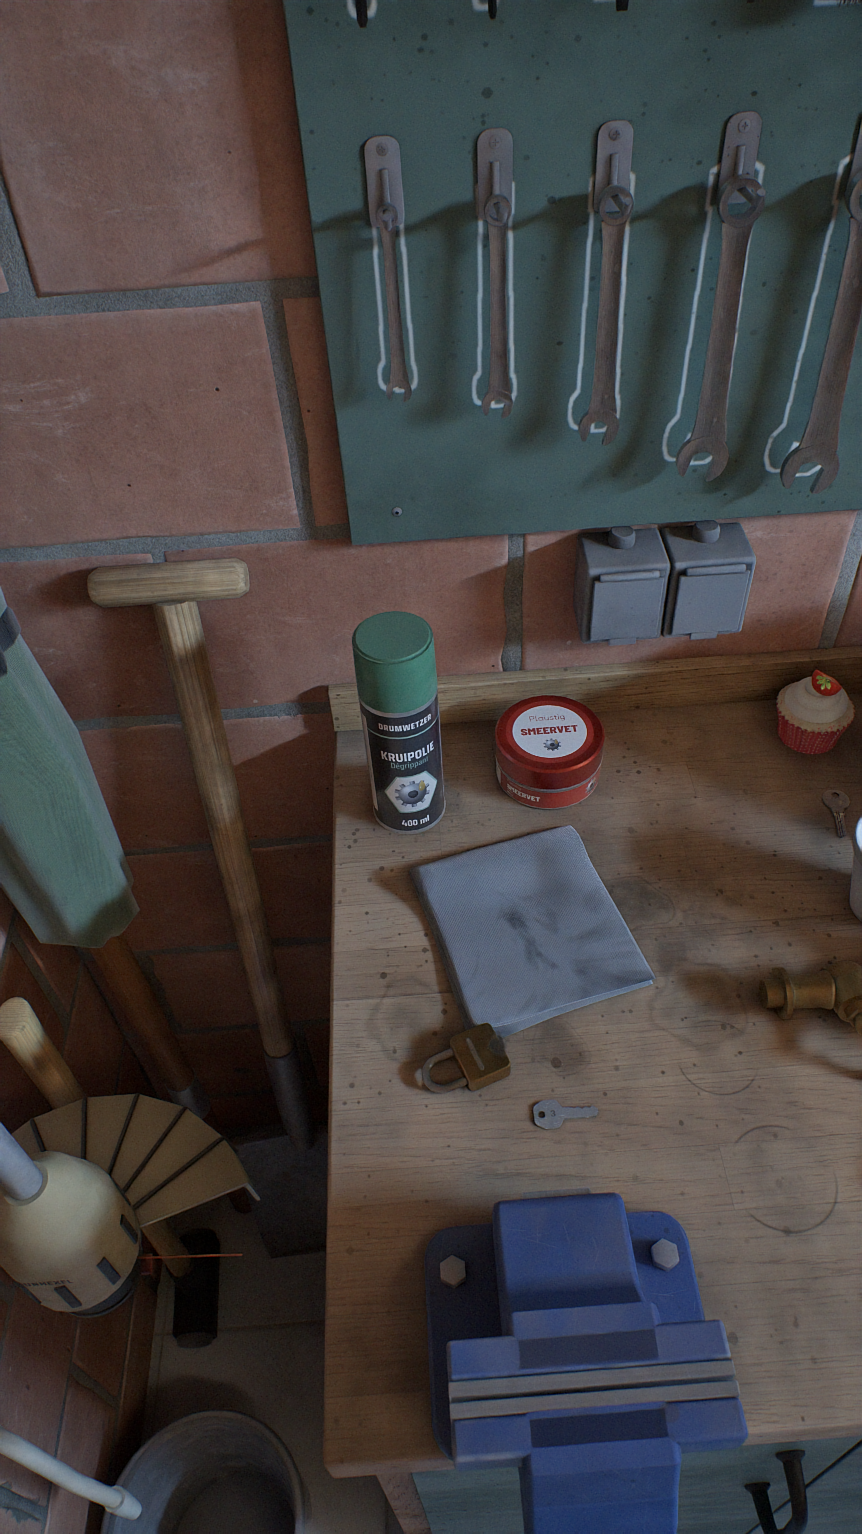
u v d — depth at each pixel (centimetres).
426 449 79.2
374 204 66.2
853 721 99.1
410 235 67.8
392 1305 65.7
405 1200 70.1
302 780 108.5
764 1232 67.8
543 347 73.9
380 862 89.9
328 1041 149.2
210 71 62.4
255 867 108.0
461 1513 83.4
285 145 65.5
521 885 86.8
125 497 83.0
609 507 84.0
